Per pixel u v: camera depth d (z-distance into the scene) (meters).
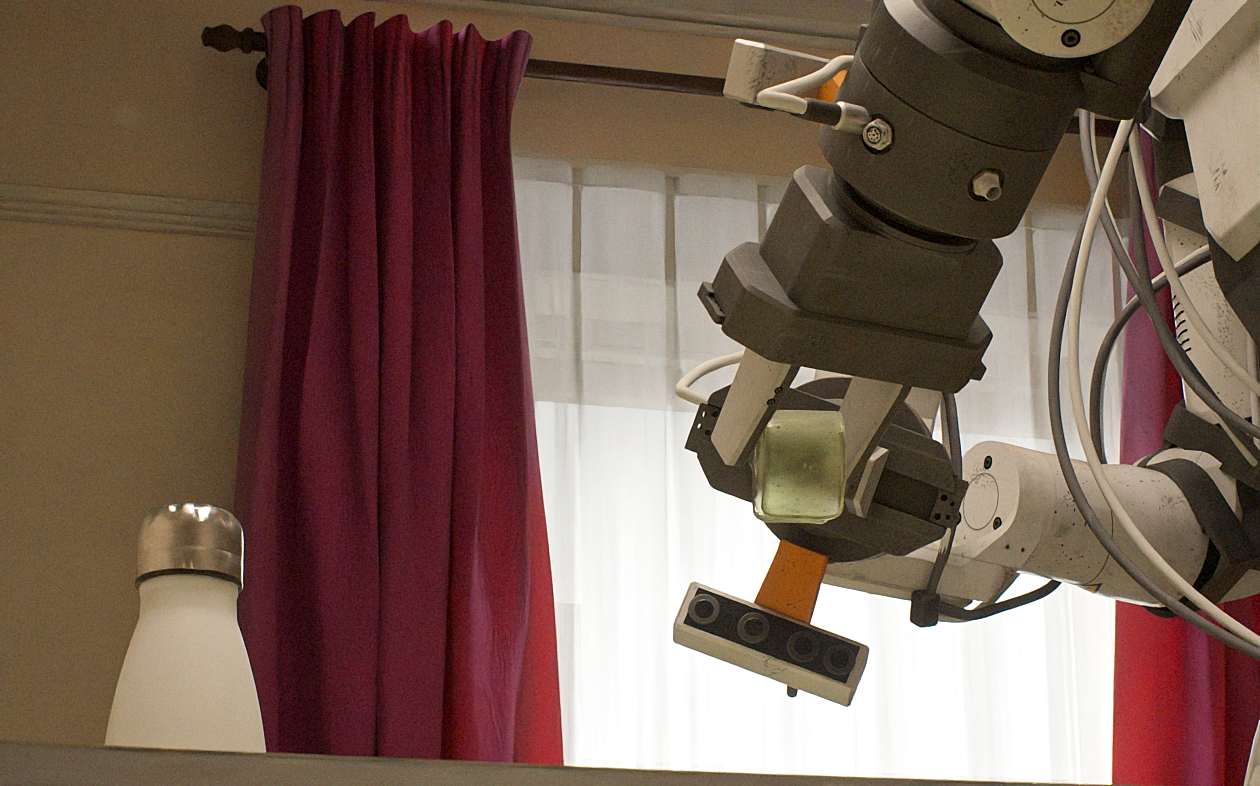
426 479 4.543
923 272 1.325
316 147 4.657
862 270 1.315
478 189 4.686
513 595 4.559
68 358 4.627
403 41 4.696
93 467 4.587
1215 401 1.725
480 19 4.966
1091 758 4.798
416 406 4.581
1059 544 1.720
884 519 1.489
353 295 4.592
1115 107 1.301
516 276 4.652
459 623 4.481
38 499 4.551
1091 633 4.851
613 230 4.892
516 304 4.644
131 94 4.776
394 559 4.467
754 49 1.373
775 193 4.983
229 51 4.839
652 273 4.887
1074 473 1.664
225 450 4.647
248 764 0.667
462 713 4.436
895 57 1.277
